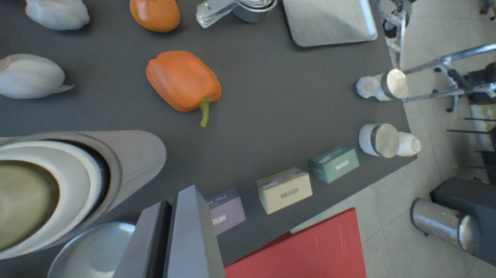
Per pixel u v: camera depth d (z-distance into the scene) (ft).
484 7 9.581
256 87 1.077
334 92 1.316
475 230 4.074
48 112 0.710
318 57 1.302
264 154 1.038
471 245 3.963
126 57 0.838
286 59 1.190
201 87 0.754
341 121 1.303
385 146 1.219
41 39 0.731
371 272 4.223
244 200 0.958
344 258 1.409
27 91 0.616
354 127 1.346
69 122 0.730
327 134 1.237
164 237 0.201
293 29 1.164
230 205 0.761
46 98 0.713
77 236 0.693
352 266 1.428
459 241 3.993
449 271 5.358
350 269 1.417
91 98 0.768
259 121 1.054
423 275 4.897
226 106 0.990
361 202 4.399
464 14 8.420
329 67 1.331
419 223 4.800
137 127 0.817
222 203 0.754
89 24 0.801
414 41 6.374
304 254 1.283
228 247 0.896
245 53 1.079
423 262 4.969
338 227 1.427
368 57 1.522
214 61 0.999
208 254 0.172
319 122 1.224
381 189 4.727
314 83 1.254
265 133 1.058
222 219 0.741
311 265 1.292
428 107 6.139
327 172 0.979
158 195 0.813
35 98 0.701
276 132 1.087
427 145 5.809
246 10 0.986
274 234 0.996
